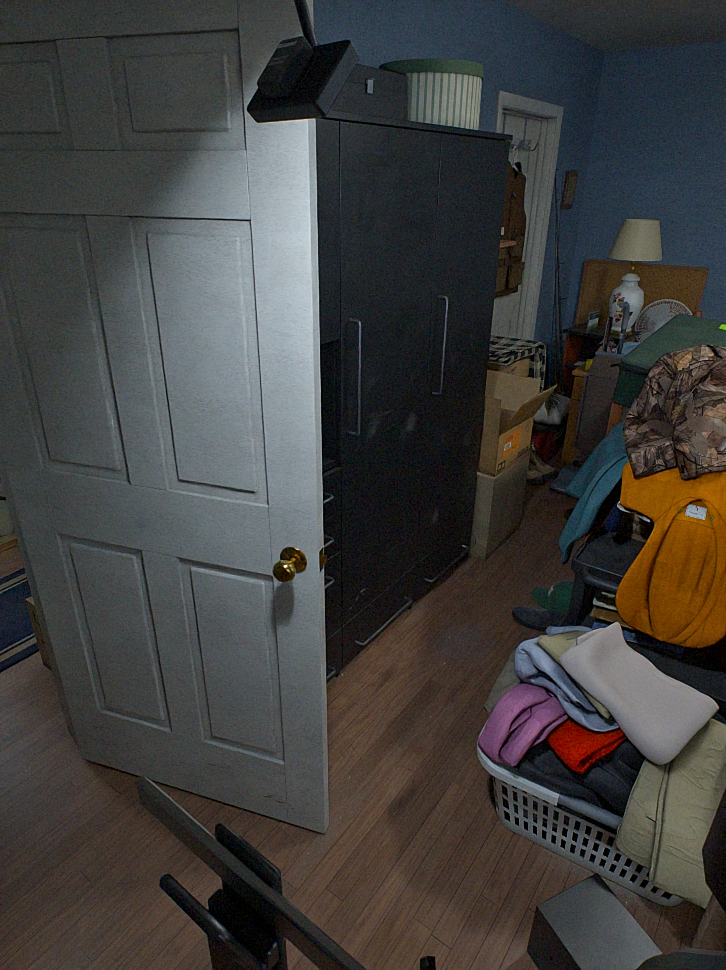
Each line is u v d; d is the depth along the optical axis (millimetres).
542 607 2794
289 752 1702
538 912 1463
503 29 2975
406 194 1895
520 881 1701
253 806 1856
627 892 1677
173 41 1047
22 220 1279
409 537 2535
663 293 4291
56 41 1096
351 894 1666
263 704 1659
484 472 2980
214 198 1126
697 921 1613
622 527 2127
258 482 1372
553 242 4188
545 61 3408
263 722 1690
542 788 1619
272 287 1163
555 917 1441
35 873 1709
